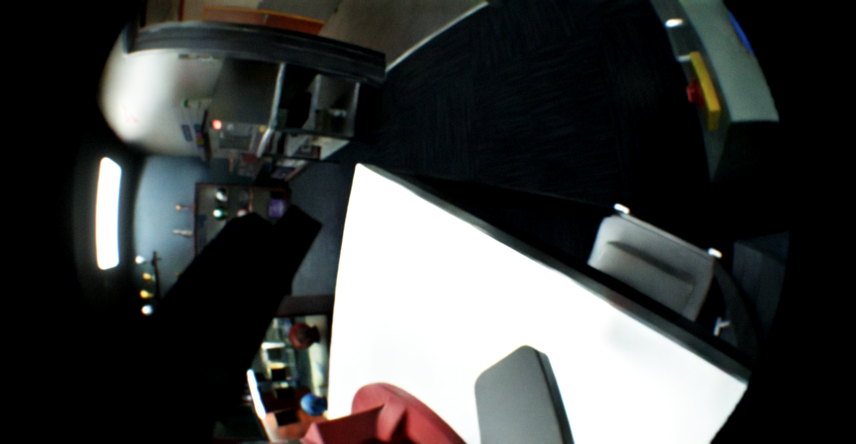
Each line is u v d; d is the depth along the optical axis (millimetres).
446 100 1439
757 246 215
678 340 65
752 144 183
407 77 1732
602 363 87
